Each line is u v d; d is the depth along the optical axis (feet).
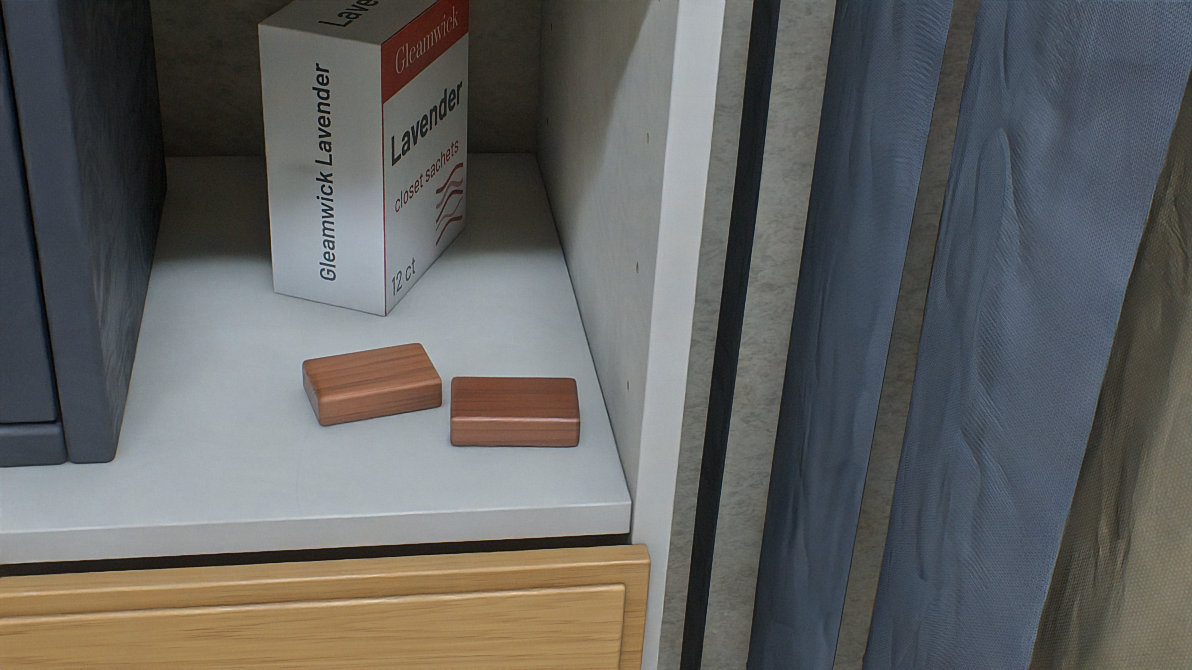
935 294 2.577
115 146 2.507
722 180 3.669
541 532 2.407
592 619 2.424
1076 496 2.867
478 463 2.468
